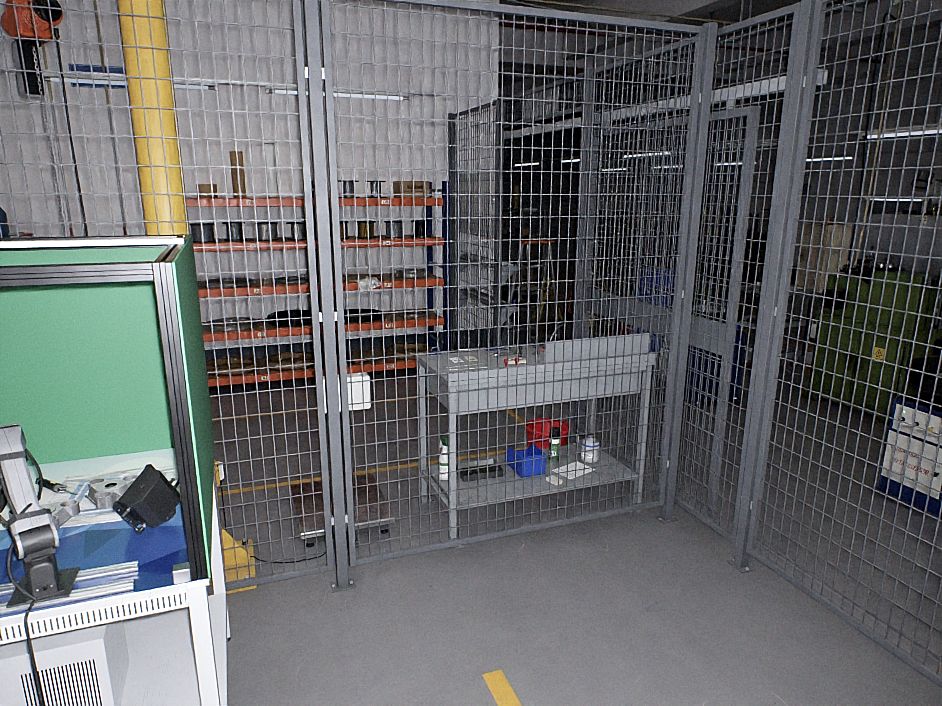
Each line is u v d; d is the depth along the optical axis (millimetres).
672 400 3470
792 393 5977
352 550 3009
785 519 3684
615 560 3269
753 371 3012
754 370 3006
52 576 1516
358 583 3070
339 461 2869
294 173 6294
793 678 2482
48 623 1492
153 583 1613
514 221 16269
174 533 1847
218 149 6010
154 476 1852
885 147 12134
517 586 3052
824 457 4543
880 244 5368
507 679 2472
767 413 2954
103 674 1916
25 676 1837
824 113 12814
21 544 1483
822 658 2589
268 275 6438
